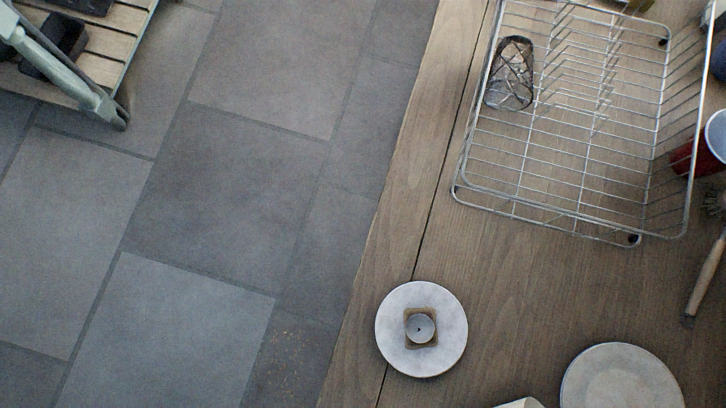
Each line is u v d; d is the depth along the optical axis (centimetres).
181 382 163.2
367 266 80.6
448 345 76.5
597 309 79.2
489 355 77.3
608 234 82.2
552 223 82.6
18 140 183.7
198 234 175.3
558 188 84.1
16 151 182.7
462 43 90.7
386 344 76.1
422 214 82.8
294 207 178.0
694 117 87.4
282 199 178.7
